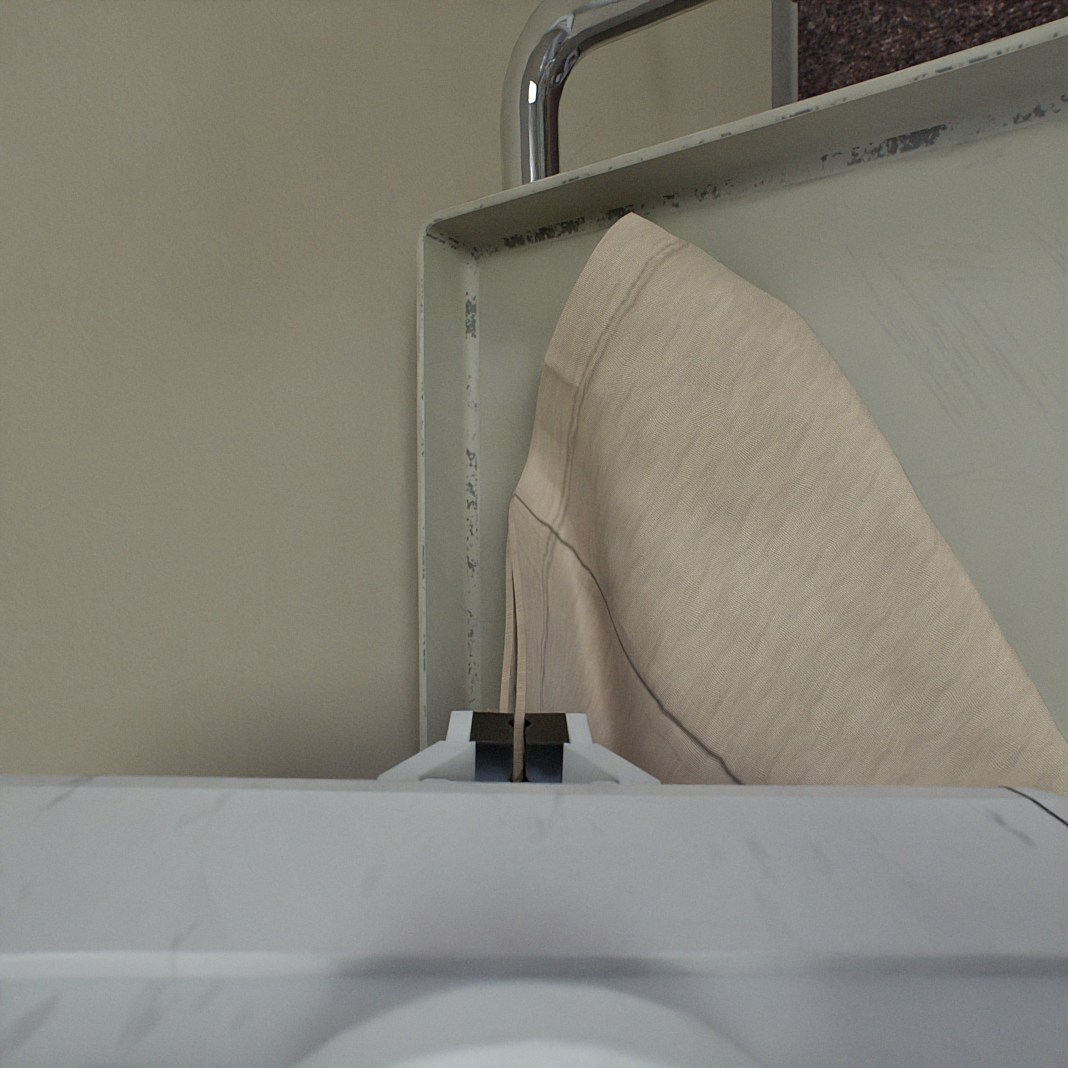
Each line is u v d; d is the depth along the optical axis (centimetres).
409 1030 5.5
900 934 8.5
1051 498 20.4
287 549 29.7
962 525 21.6
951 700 20.3
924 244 22.0
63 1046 7.0
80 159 22.8
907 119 21.4
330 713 31.6
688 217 26.2
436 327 30.1
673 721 21.7
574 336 24.1
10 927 8.0
